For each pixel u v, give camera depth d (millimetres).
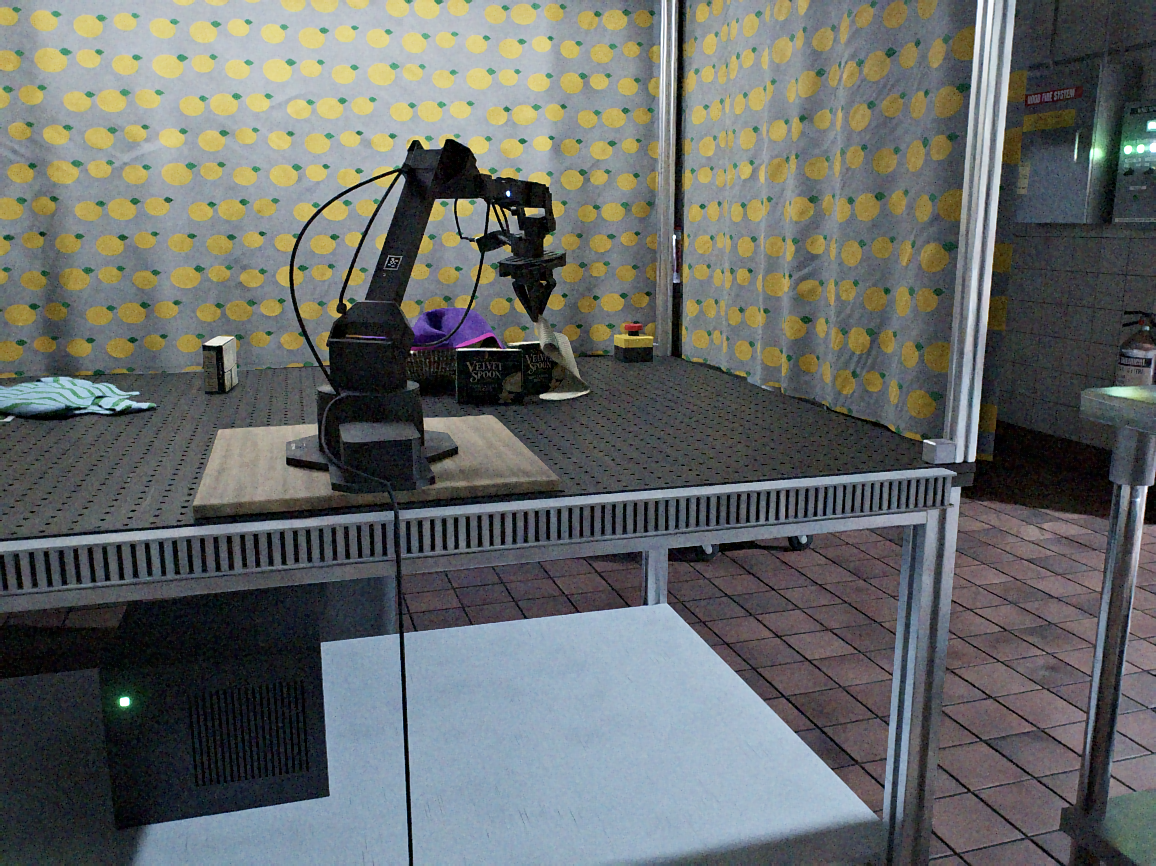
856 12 1453
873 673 2488
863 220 1472
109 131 1860
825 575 3180
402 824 1467
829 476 1181
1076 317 4489
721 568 3241
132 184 1885
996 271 1209
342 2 1928
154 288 1928
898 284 1413
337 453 1167
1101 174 4111
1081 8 4352
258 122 1926
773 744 1695
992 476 4431
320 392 1174
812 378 1677
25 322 1897
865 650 2623
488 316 2137
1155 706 2323
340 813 1494
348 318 1207
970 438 1231
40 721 1767
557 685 1909
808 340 1673
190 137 1911
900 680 1328
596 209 2169
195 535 955
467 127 2044
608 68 2109
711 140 2017
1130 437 1287
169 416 1520
